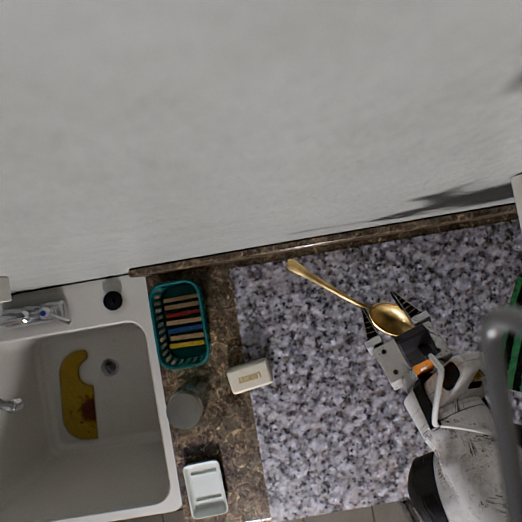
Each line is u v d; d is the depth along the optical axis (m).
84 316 0.900
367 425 0.828
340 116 0.135
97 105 0.098
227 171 0.182
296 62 0.094
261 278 0.845
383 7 0.078
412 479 0.492
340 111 0.130
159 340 0.784
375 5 0.077
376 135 0.164
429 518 0.459
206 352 0.772
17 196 0.162
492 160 0.266
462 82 0.122
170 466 0.882
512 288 0.839
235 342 0.840
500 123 0.177
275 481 0.824
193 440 0.831
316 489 0.823
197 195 0.221
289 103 0.117
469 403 0.420
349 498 0.821
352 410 0.830
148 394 1.215
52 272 0.548
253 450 0.829
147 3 0.066
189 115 0.113
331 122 0.140
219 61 0.088
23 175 0.139
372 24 0.083
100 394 1.217
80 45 0.073
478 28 0.091
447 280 0.841
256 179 0.207
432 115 0.150
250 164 0.177
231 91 0.103
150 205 0.226
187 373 0.838
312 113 0.128
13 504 0.965
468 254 0.843
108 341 1.223
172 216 0.274
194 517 0.806
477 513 0.369
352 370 0.834
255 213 0.327
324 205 0.349
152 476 0.992
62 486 1.015
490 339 0.136
